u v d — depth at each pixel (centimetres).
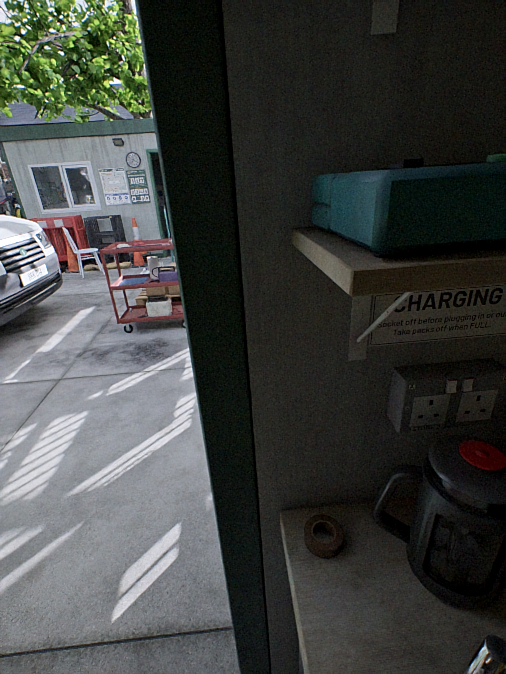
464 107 34.8
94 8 646.0
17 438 218.1
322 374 47.2
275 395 48.1
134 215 700.3
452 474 38.0
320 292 42.1
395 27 31.1
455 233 20.8
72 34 594.6
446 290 43.2
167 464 189.7
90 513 163.9
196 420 223.5
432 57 32.8
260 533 61.0
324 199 30.5
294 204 37.5
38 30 573.1
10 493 178.0
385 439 53.1
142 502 167.8
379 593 45.3
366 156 36.0
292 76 32.6
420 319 44.7
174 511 162.1
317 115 34.1
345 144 35.4
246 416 49.2
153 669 109.5
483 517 35.9
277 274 40.7
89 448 205.4
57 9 583.4
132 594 130.1
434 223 20.4
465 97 34.4
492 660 26.6
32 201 675.8
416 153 36.3
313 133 34.8
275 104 33.5
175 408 236.9
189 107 33.0
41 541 152.3
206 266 39.6
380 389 49.0
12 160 644.0
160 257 739.4
